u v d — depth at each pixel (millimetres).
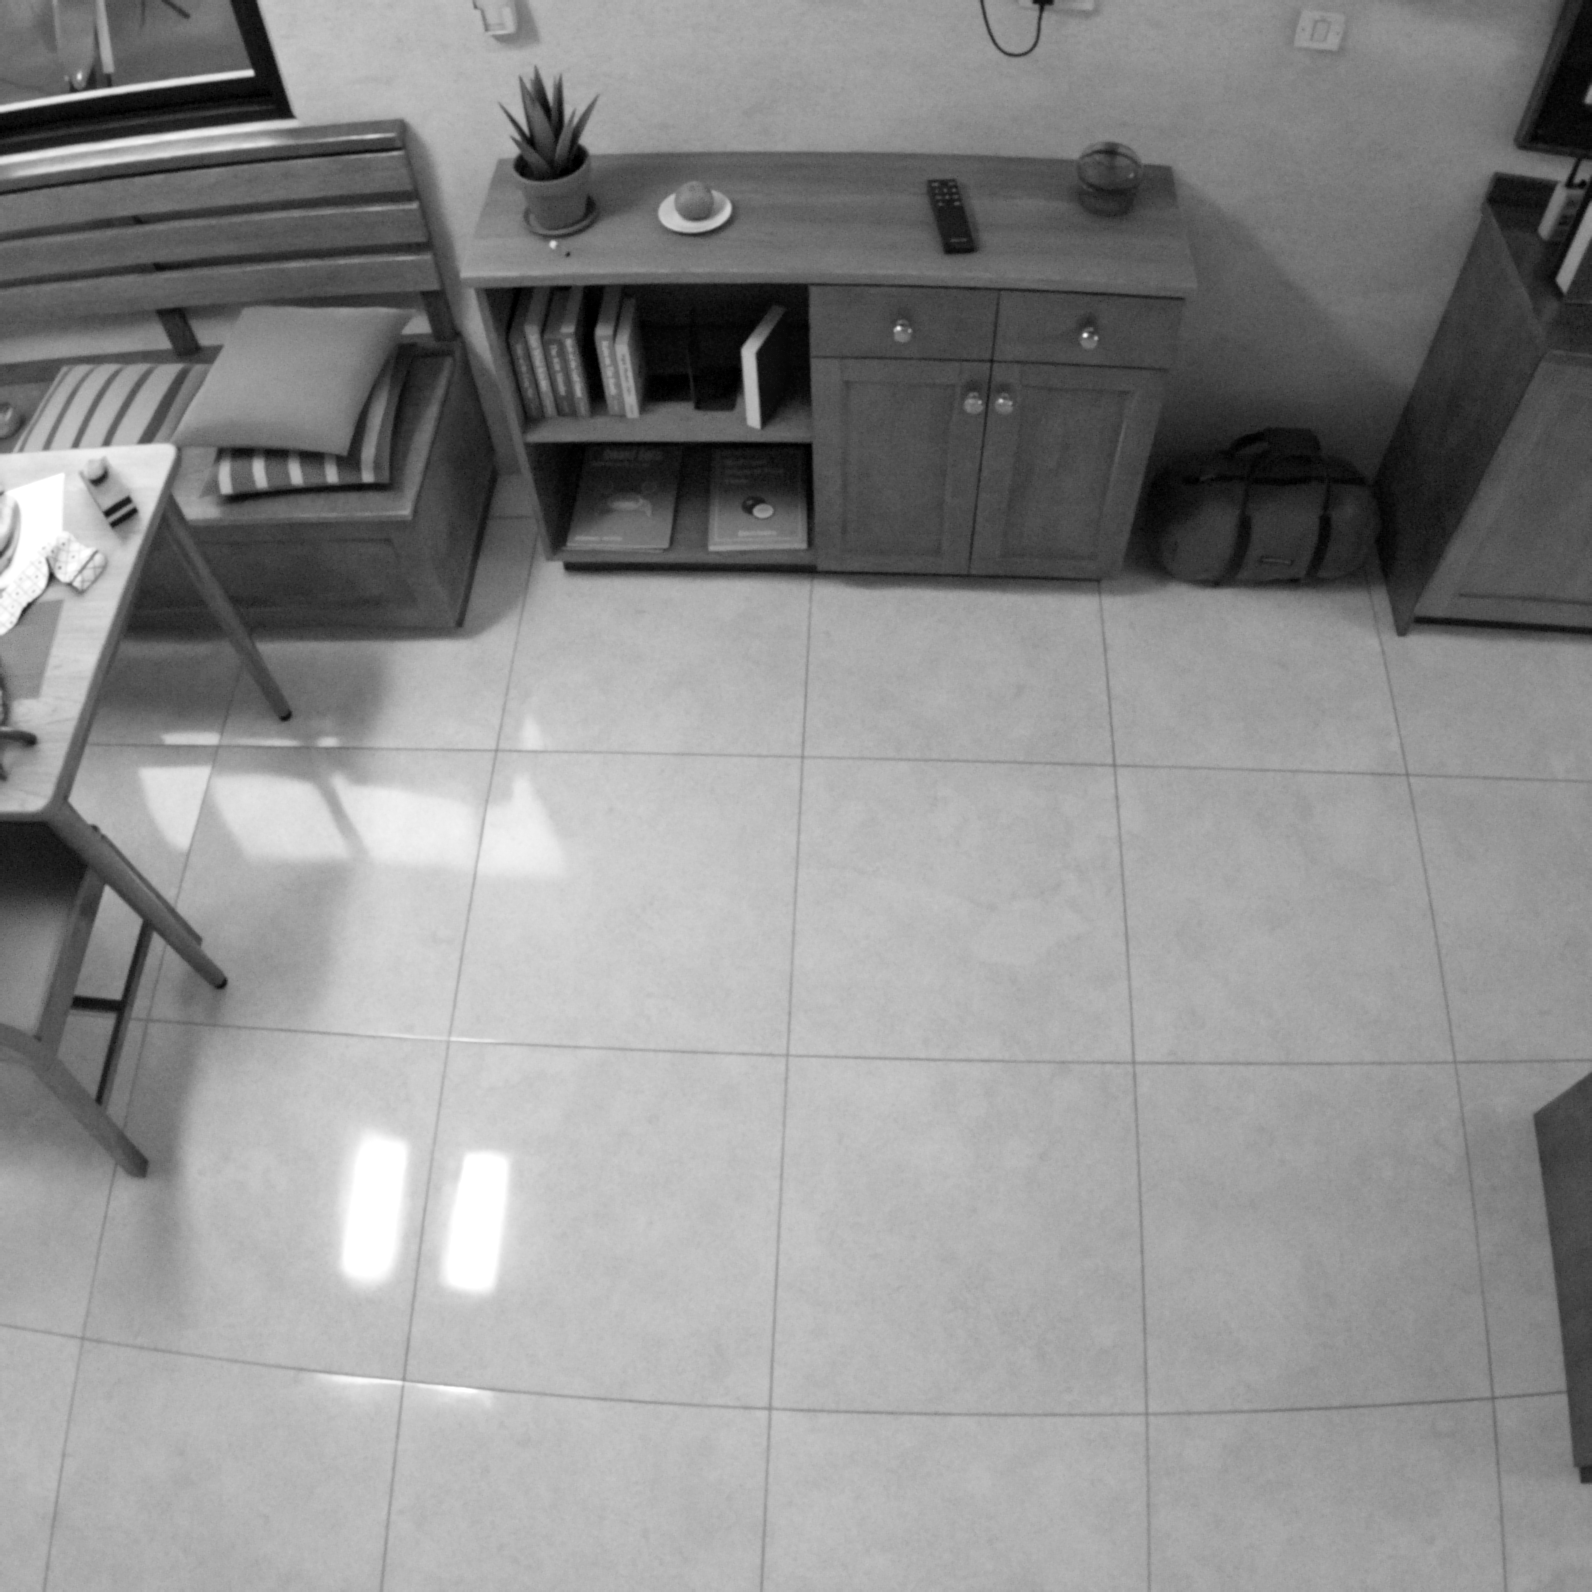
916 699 2740
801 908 2527
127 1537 1984
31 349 2688
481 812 2635
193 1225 2248
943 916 2514
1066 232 2166
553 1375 2131
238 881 2572
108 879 2047
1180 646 2793
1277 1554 1963
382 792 2661
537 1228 2250
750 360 2357
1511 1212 2213
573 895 2547
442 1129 2334
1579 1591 1894
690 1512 2025
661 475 2886
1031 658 2783
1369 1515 1983
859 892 2540
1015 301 2158
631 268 2136
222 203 2323
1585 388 2117
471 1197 2276
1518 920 2480
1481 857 2547
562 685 2773
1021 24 2045
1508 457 2282
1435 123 2125
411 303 2614
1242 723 2702
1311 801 2614
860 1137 2319
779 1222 2252
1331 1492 2005
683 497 2878
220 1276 2205
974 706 2730
